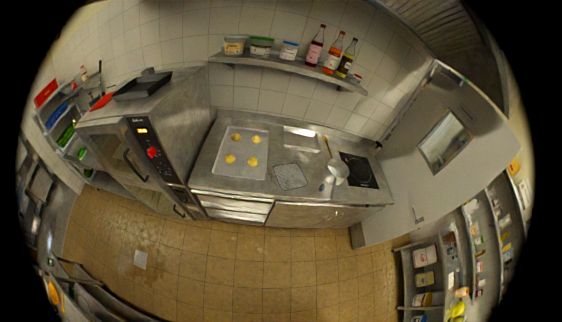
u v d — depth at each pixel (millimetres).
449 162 559
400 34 429
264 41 670
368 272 1423
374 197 984
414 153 913
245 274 1263
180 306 880
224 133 1053
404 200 996
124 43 391
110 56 404
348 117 1138
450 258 710
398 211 1046
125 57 498
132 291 748
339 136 1304
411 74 656
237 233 1499
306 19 528
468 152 382
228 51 590
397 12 266
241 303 1071
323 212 1113
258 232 1551
